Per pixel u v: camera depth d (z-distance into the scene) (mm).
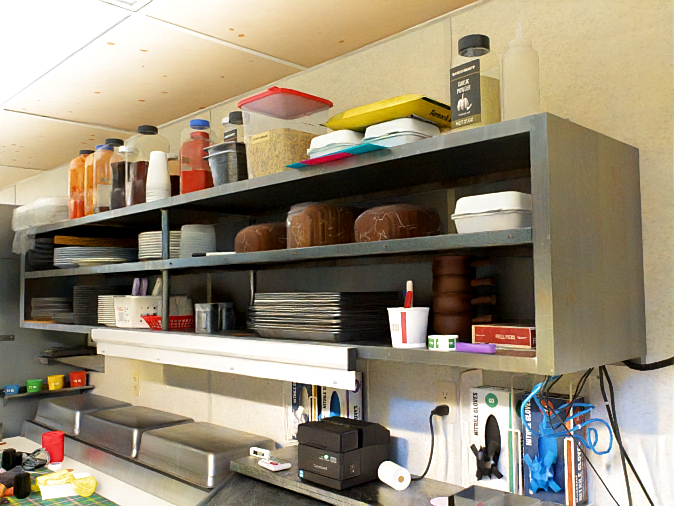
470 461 1684
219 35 1883
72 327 2525
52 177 3879
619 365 1384
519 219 1173
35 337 3234
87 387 3303
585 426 1465
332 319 1495
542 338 1084
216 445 2101
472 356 1186
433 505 1478
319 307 1512
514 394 1512
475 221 1218
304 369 1517
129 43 1947
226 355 1728
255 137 1730
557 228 1100
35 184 4087
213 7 1700
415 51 1859
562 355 1090
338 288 2057
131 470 2310
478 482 1572
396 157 1334
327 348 1429
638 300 1350
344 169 1446
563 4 1533
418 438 1811
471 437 1591
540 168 1096
